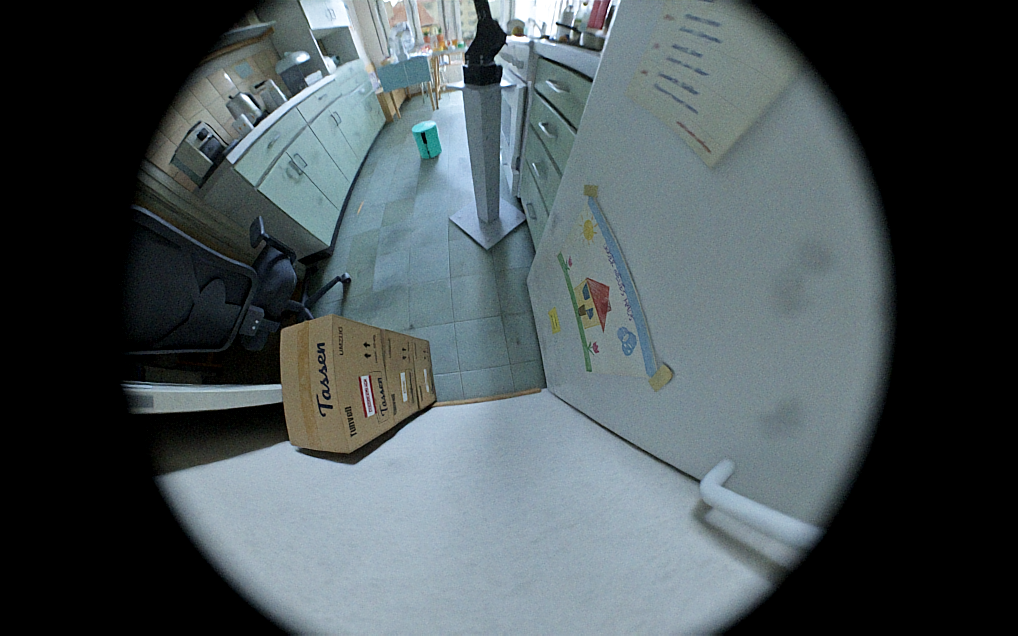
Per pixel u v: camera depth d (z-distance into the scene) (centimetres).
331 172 83.0
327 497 12.8
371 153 134.9
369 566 5.3
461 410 66.9
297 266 88.4
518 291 97.2
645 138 12.6
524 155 74.9
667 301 16.1
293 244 74.5
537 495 17.4
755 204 5.4
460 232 106.1
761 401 5.7
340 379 28.9
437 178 120.0
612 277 25.4
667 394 16.2
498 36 21.3
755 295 6.8
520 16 78.7
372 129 124.7
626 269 22.0
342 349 31.9
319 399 25.7
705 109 5.4
